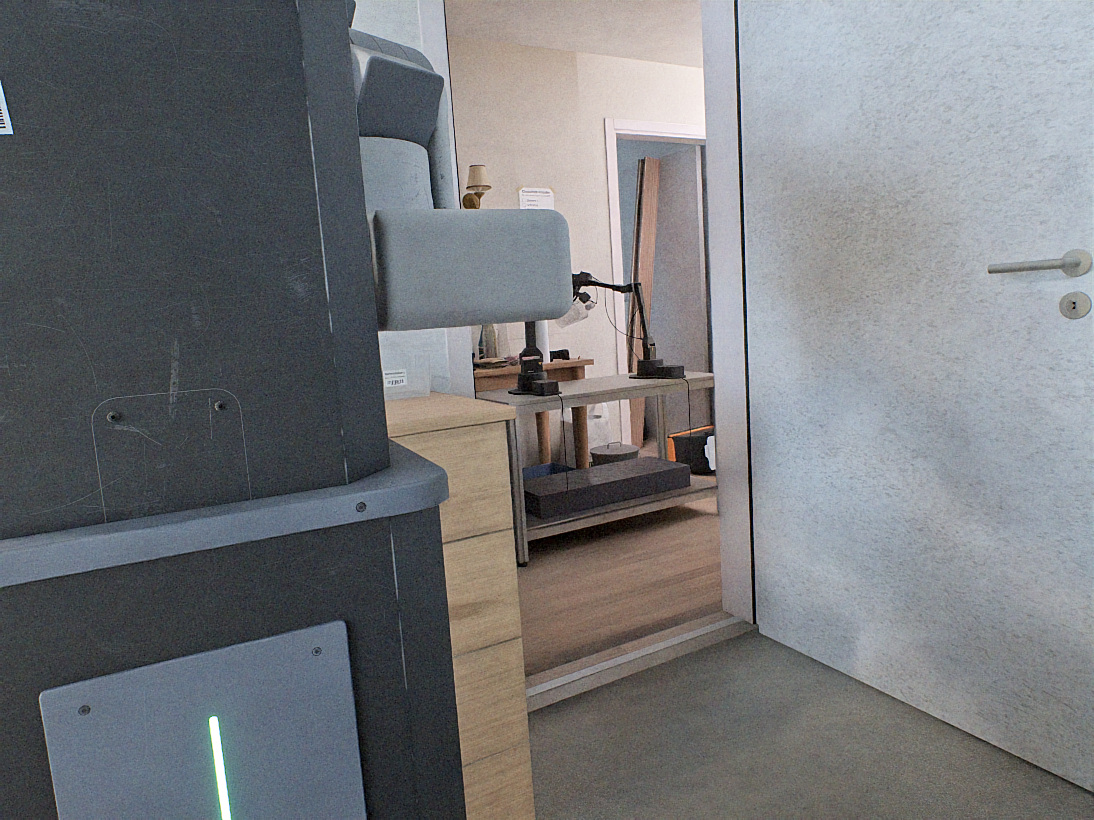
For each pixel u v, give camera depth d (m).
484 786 1.280
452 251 0.543
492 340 3.592
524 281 0.571
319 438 0.396
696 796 1.508
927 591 1.692
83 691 0.336
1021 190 1.412
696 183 4.724
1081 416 1.369
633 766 1.619
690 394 5.025
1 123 0.324
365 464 0.421
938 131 1.539
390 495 0.391
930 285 1.595
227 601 0.362
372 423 0.429
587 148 4.067
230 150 0.365
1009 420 1.484
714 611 2.388
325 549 0.381
